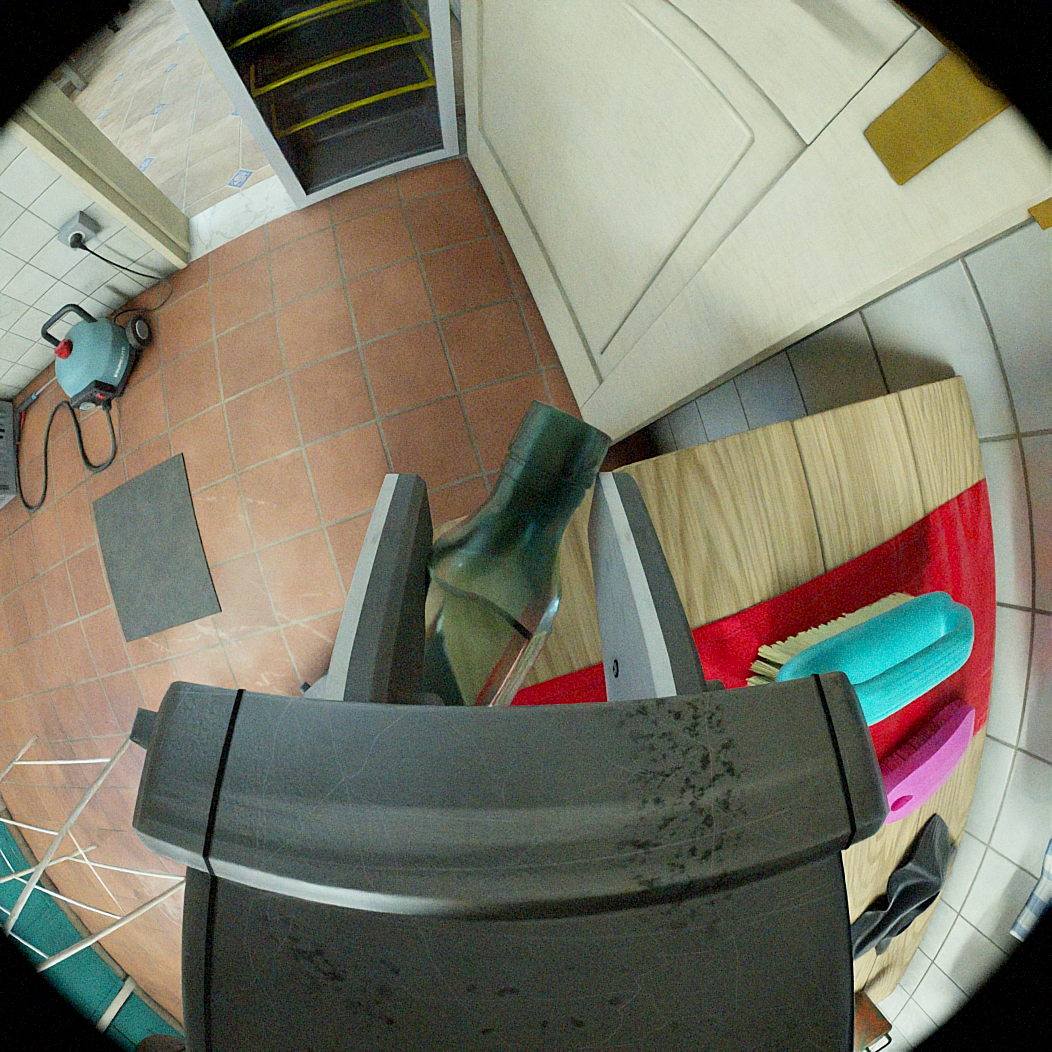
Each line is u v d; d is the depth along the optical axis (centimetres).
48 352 92.9
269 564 106.0
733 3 13.9
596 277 66.5
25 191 36.3
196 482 104.2
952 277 21.9
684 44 22.1
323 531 106.6
